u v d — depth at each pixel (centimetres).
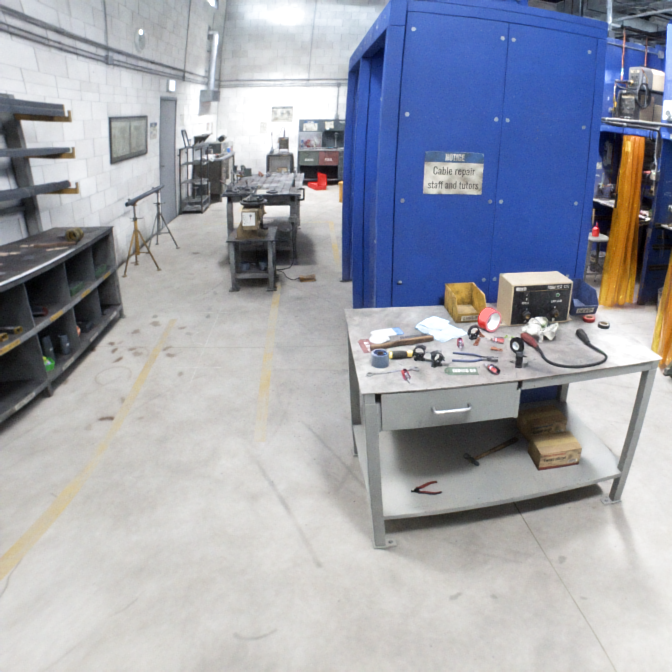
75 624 141.3
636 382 366.2
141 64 538.6
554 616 162.4
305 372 343.7
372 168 376.9
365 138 367.7
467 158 247.7
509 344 219.5
